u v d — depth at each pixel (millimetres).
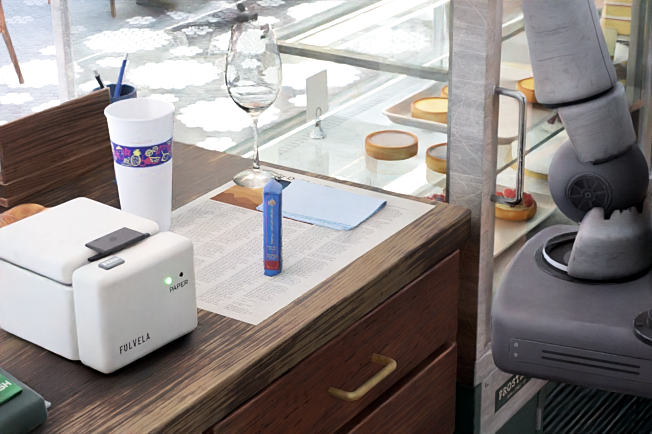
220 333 1626
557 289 1635
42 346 1587
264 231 1742
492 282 2088
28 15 6480
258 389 1588
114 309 1507
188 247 1575
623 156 1618
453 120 1965
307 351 1661
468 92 1936
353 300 1727
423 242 1854
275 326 1640
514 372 1604
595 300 1608
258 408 1596
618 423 2706
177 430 1472
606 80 1598
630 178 1616
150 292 1544
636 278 1656
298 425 1679
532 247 1744
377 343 1803
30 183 2002
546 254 1724
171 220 1929
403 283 1828
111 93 2212
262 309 1680
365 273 1767
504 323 1586
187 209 1964
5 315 1614
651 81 2477
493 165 2007
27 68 5725
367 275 1762
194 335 1622
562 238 1763
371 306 1769
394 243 1850
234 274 1769
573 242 1755
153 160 1831
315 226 1903
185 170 2102
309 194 1985
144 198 1851
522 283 1651
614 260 1632
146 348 1561
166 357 1575
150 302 1548
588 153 1607
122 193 1862
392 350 1842
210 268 1786
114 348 1521
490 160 1980
